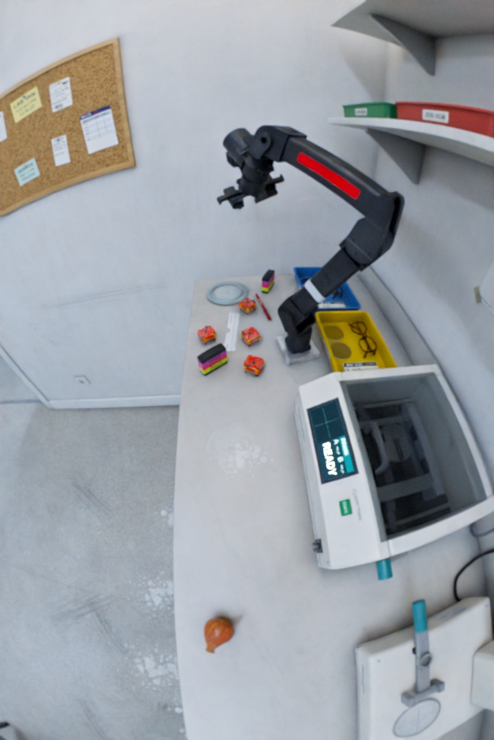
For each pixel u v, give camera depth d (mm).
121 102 434
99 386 1477
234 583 356
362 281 904
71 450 1430
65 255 818
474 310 409
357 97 458
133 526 1160
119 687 530
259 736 132
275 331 740
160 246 862
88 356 1268
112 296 1004
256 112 524
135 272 932
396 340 710
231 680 229
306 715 163
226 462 506
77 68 296
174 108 492
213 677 232
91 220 736
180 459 511
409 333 650
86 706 372
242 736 133
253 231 848
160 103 472
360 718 128
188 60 369
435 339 558
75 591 877
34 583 847
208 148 609
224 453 518
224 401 598
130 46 291
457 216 391
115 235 800
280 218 813
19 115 344
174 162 633
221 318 784
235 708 184
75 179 595
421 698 101
